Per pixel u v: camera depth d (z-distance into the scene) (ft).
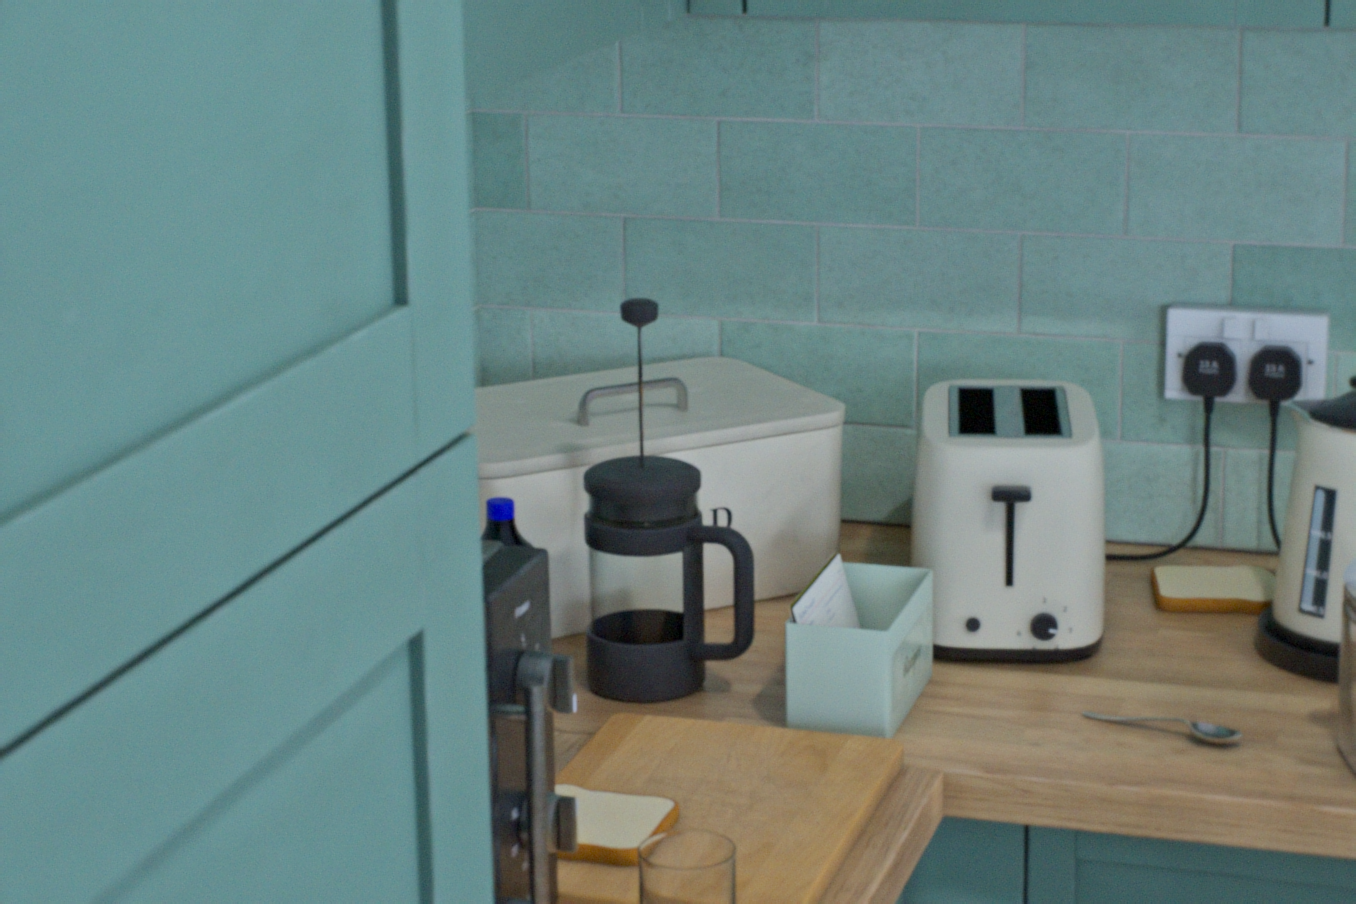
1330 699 7.548
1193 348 8.508
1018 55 8.610
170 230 3.243
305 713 3.635
